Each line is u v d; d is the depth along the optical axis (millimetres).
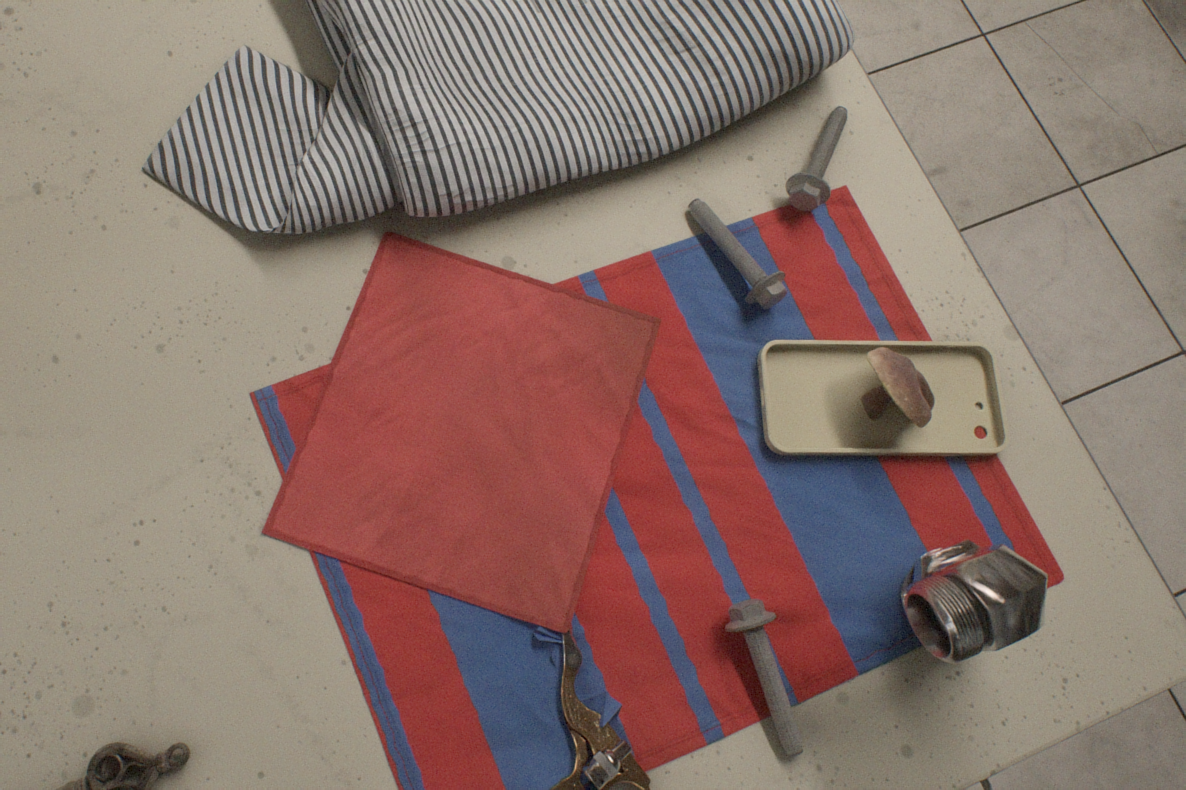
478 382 601
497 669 553
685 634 564
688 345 617
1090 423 1580
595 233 637
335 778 532
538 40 646
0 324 596
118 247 615
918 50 1774
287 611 556
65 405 584
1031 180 1707
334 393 593
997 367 614
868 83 684
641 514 584
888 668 566
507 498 580
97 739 531
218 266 615
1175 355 1626
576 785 531
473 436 590
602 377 606
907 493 597
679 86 626
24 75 647
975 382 619
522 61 639
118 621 549
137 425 582
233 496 573
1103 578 589
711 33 625
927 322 632
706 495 589
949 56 1774
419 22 634
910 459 604
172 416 585
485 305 616
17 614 547
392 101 599
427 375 600
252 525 569
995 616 466
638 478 590
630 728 548
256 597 557
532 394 600
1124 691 570
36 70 648
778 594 574
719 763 546
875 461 602
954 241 651
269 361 599
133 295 606
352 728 540
